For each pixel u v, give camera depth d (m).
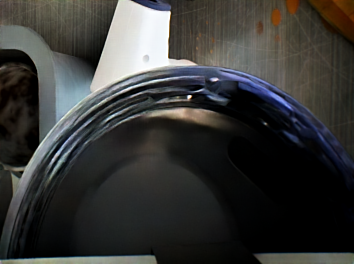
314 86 0.546
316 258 0.094
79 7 0.652
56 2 0.665
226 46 0.581
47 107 0.517
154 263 0.096
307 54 0.548
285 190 0.190
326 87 0.541
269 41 0.563
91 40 0.646
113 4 0.634
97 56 0.643
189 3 0.597
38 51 0.520
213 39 0.586
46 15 0.671
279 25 0.559
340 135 0.537
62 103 0.552
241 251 0.095
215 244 0.100
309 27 0.547
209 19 0.588
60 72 0.551
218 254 0.094
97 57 0.643
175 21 0.604
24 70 0.643
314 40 0.545
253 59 0.570
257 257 0.096
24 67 0.603
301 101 0.551
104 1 0.638
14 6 0.690
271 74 0.563
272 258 0.095
